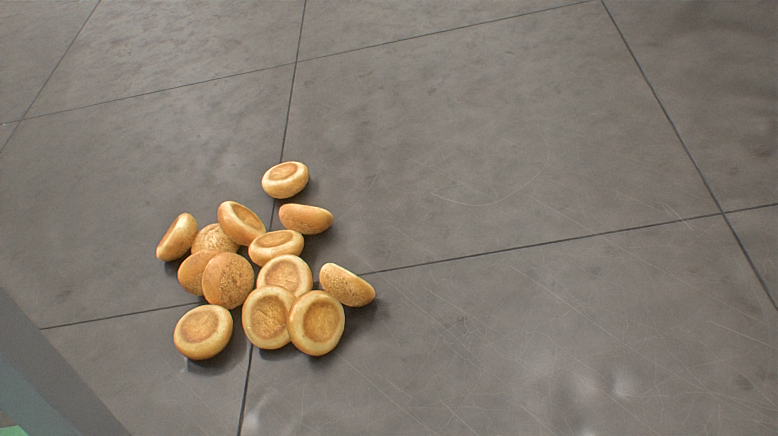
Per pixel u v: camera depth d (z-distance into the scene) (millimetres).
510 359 754
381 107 1174
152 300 944
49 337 934
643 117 1008
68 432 480
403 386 758
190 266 875
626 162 945
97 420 505
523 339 770
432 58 1257
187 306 921
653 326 746
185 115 1296
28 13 1888
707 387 682
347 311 855
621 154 959
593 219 880
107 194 1157
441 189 986
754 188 861
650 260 813
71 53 1624
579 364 732
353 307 858
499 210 929
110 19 1728
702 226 834
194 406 798
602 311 775
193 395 810
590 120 1029
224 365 833
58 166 1258
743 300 746
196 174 1145
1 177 1272
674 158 931
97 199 1153
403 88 1204
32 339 450
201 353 821
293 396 779
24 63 1640
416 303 841
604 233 859
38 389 447
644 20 1199
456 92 1159
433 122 1110
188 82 1391
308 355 817
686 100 1015
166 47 1536
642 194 894
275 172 1041
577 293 800
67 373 480
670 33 1153
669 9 1208
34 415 464
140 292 961
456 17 1352
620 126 1004
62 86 1502
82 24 1744
